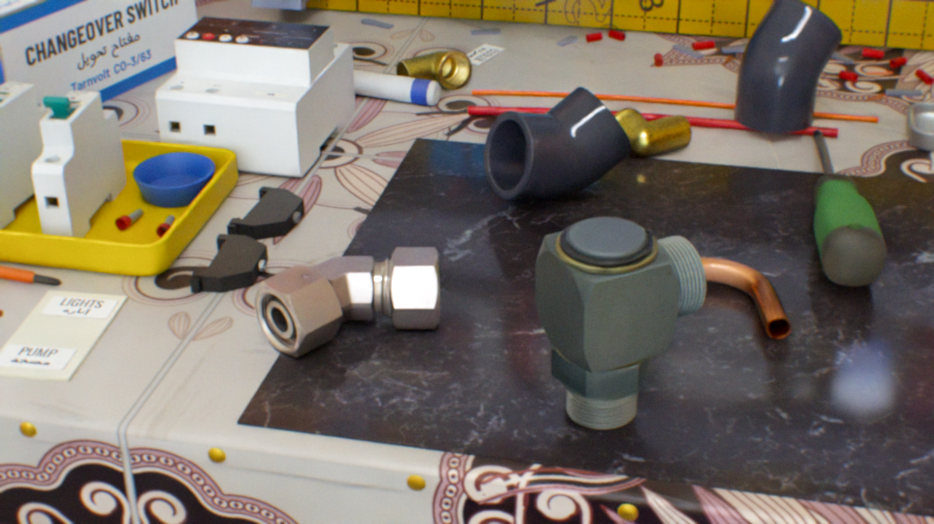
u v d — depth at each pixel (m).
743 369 0.704
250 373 0.711
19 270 0.787
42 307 0.764
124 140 0.896
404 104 0.991
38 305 0.766
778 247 0.807
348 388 0.695
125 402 0.691
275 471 0.664
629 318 0.627
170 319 0.755
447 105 0.989
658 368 0.706
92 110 0.825
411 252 0.734
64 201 0.798
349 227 0.839
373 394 0.690
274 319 0.721
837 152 0.915
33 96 0.846
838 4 1.059
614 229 0.635
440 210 0.852
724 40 1.084
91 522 0.709
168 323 0.752
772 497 0.623
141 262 0.784
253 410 0.681
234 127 0.884
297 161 0.884
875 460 0.641
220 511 0.684
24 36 0.927
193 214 0.820
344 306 0.722
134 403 0.691
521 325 0.741
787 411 0.673
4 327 0.751
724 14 1.080
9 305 0.770
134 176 0.855
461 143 0.931
